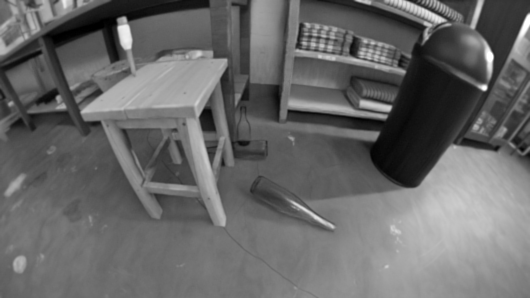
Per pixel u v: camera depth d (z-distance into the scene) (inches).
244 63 42.29
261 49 43.10
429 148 21.44
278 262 19.11
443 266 15.52
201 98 11.96
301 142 36.33
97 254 16.58
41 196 20.65
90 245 17.21
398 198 25.71
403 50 37.32
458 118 16.80
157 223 21.81
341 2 28.78
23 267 10.45
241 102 48.62
